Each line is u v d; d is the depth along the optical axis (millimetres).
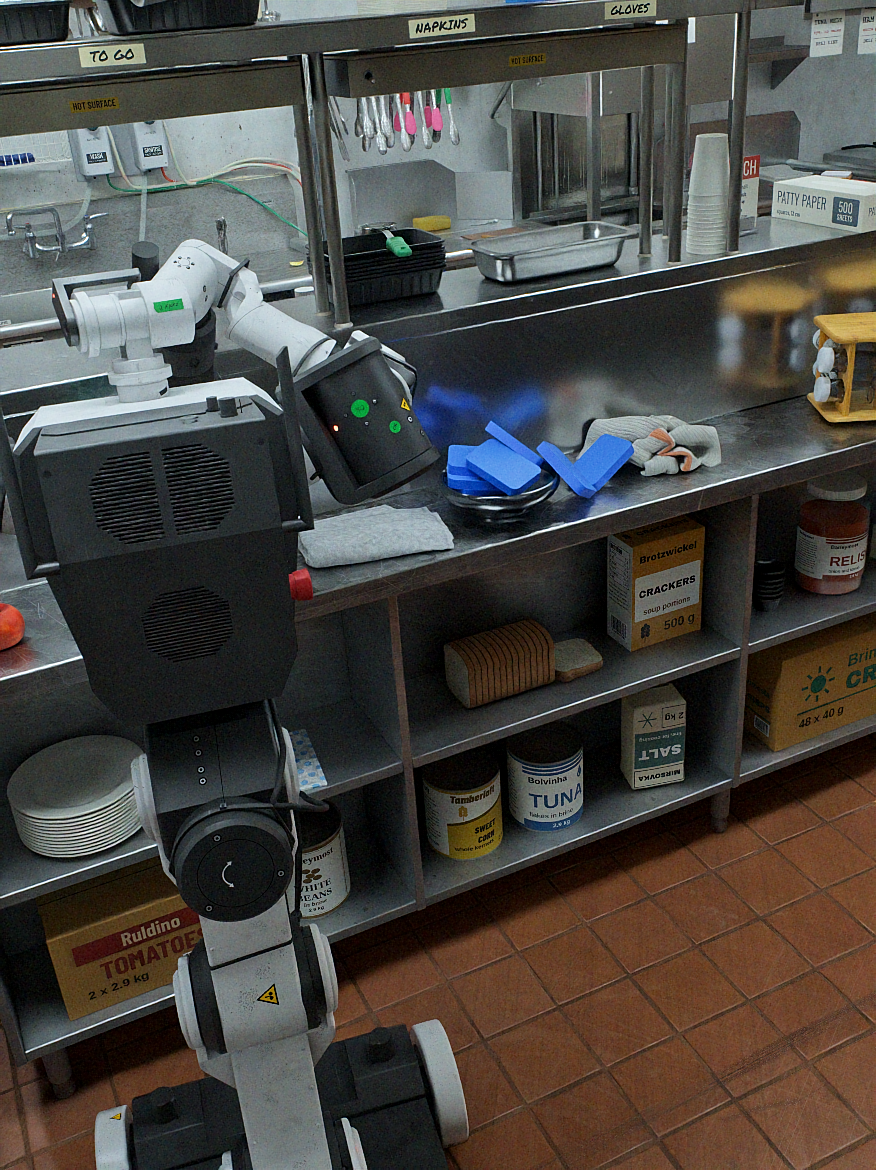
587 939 2354
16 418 1802
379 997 2255
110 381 1150
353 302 2099
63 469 970
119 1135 1788
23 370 1882
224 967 1389
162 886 2043
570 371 2215
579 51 1949
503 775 2550
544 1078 2063
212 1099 1844
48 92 1629
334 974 1461
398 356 1450
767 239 2388
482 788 2261
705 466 2180
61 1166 1970
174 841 1131
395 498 2144
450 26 1743
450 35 1749
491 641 2213
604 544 2413
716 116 5194
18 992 2096
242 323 1453
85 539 992
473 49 1869
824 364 2272
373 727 2185
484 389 2148
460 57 1865
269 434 1122
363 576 1866
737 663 2378
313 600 1828
